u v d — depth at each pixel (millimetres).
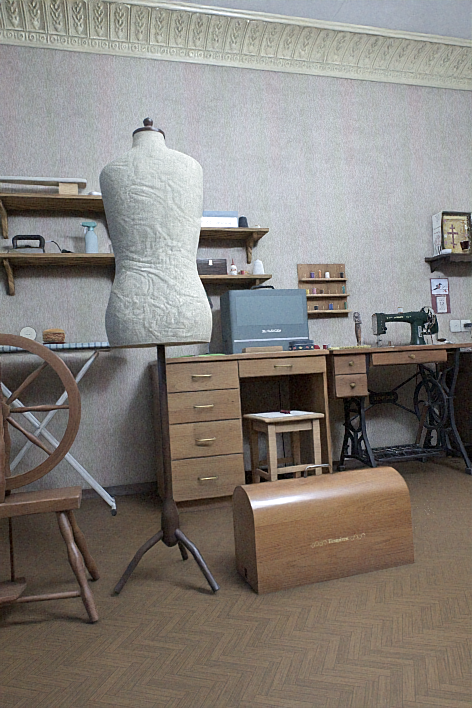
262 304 2800
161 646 1268
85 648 1280
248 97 3238
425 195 3542
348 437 3093
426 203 3541
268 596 1511
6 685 1143
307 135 3332
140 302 1566
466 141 3650
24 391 2821
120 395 2953
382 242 3438
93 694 1092
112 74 3025
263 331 2795
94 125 2984
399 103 3521
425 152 3557
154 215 1584
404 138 3519
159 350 1665
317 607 1424
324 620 1349
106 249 2970
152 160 1611
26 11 2788
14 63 2886
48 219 2895
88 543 2094
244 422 3135
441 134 3598
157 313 1554
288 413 2612
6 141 2856
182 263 1608
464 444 3531
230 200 3177
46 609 1511
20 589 1434
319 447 2515
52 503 1469
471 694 1020
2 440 1458
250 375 2549
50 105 2926
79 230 2936
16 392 1521
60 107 2940
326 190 3349
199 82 3160
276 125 3279
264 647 1236
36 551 2033
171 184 1593
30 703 1074
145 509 2571
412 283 3483
